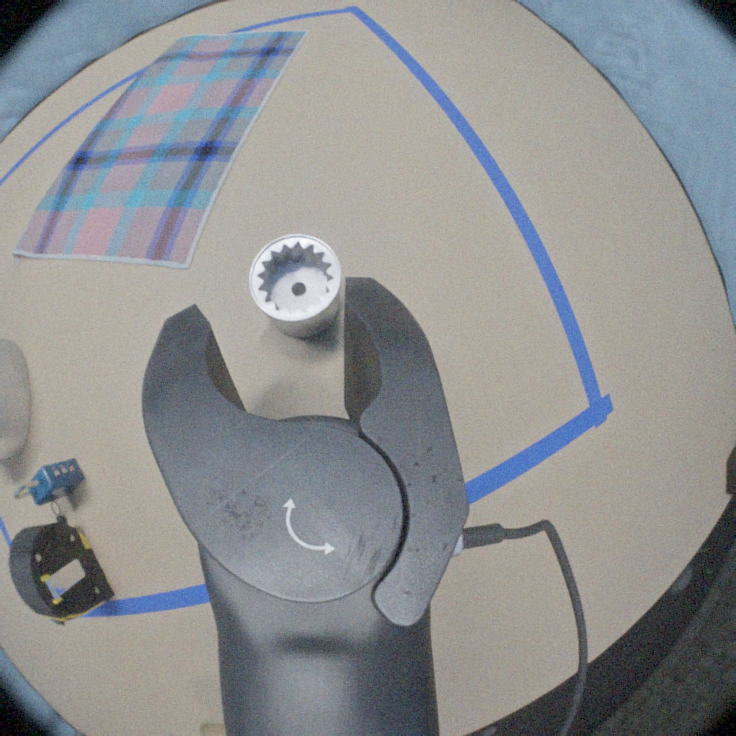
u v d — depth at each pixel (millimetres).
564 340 232
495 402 220
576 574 225
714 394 272
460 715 202
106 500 176
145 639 167
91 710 122
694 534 260
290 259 178
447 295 220
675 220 279
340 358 207
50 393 171
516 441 221
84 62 165
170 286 193
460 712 202
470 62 245
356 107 220
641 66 217
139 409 185
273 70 211
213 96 201
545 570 221
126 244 187
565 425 228
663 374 252
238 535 58
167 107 194
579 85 274
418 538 62
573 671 223
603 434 234
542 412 226
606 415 235
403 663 55
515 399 223
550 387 228
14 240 163
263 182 206
